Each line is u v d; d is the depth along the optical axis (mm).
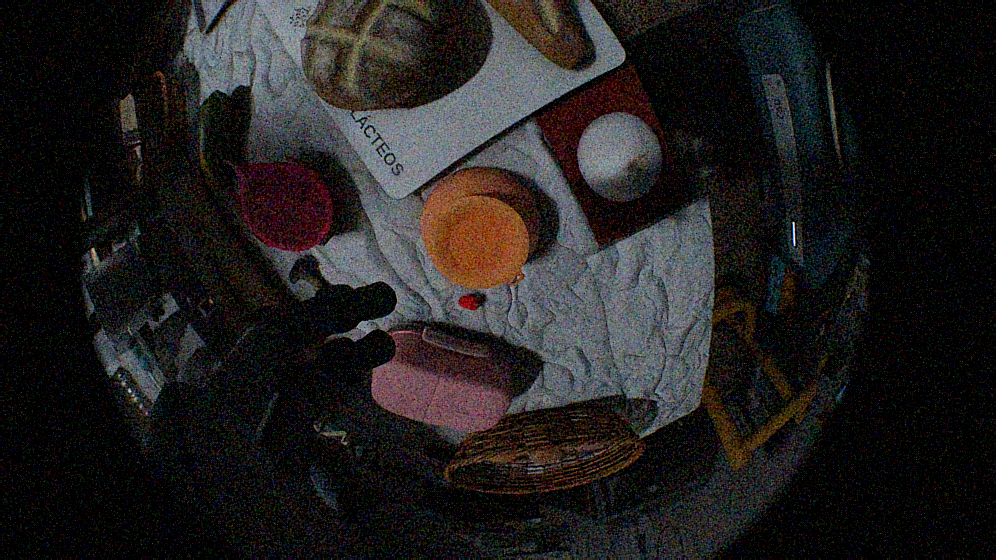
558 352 383
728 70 263
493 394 310
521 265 263
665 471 1419
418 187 278
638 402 428
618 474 1121
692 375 404
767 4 87
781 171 136
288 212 258
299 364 412
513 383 371
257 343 55
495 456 353
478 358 346
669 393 422
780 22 51
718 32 222
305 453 51
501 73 229
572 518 986
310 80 183
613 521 1376
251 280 321
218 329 527
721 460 1419
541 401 429
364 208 310
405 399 326
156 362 828
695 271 312
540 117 263
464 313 361
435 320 369
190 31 178
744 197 1065
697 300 331
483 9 202
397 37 155
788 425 810
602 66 217
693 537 829
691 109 451
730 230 1151
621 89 242
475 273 271
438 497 694
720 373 1666
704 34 257
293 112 264
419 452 555
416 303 359
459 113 246
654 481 1403
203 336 360
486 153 280
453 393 313
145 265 274
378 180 276
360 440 544
